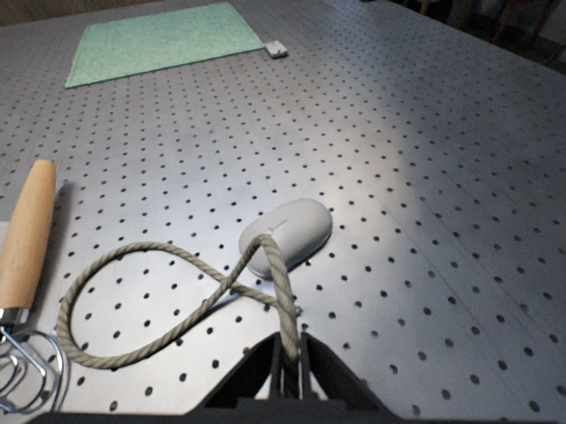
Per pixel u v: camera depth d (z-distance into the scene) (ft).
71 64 1.834
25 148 1.233
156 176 1.060
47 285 0.785
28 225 0.800
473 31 8.236
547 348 0.612
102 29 2.240
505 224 0.828
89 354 0.659
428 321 0.663
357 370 0.606
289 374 0.349
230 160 1.096
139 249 0.846
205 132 1.232
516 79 1.372
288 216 0.763
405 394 0.573
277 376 0.267
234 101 1.394
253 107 1.346
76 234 0.911
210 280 0.766
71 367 0.643
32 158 1.181
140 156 1.146
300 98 1.375
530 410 0.545
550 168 0.966
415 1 10.438
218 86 1.509
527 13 7.119
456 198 0.903
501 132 1.110
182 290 0.751
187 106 1.389
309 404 0.171
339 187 0.980
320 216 0.779
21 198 0.849
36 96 1.559
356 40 1.815
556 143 1.049
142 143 1.205
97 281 0.784
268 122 1.254
